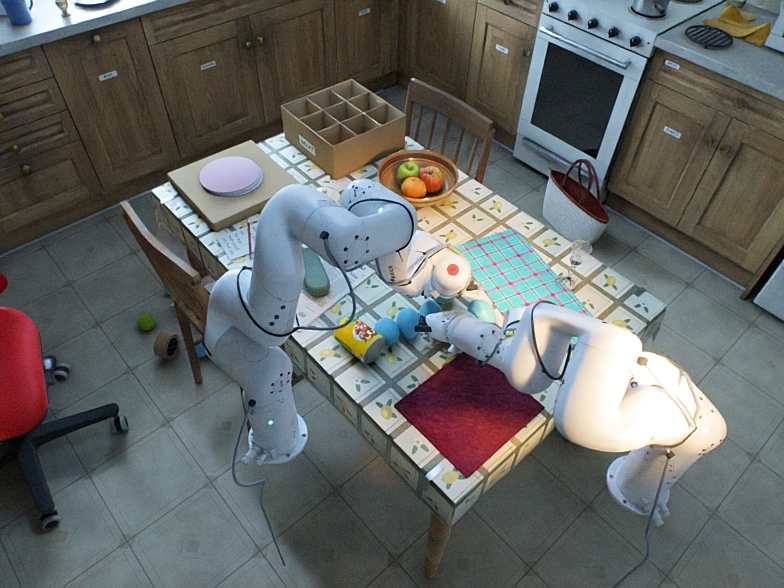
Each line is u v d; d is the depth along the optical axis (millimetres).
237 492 1935
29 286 2509
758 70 2090
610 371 786
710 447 957
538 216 2911
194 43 2592
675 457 1003
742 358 2362
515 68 2893
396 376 1367
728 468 2040
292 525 1868
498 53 2921
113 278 2553
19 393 1558
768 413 2193
